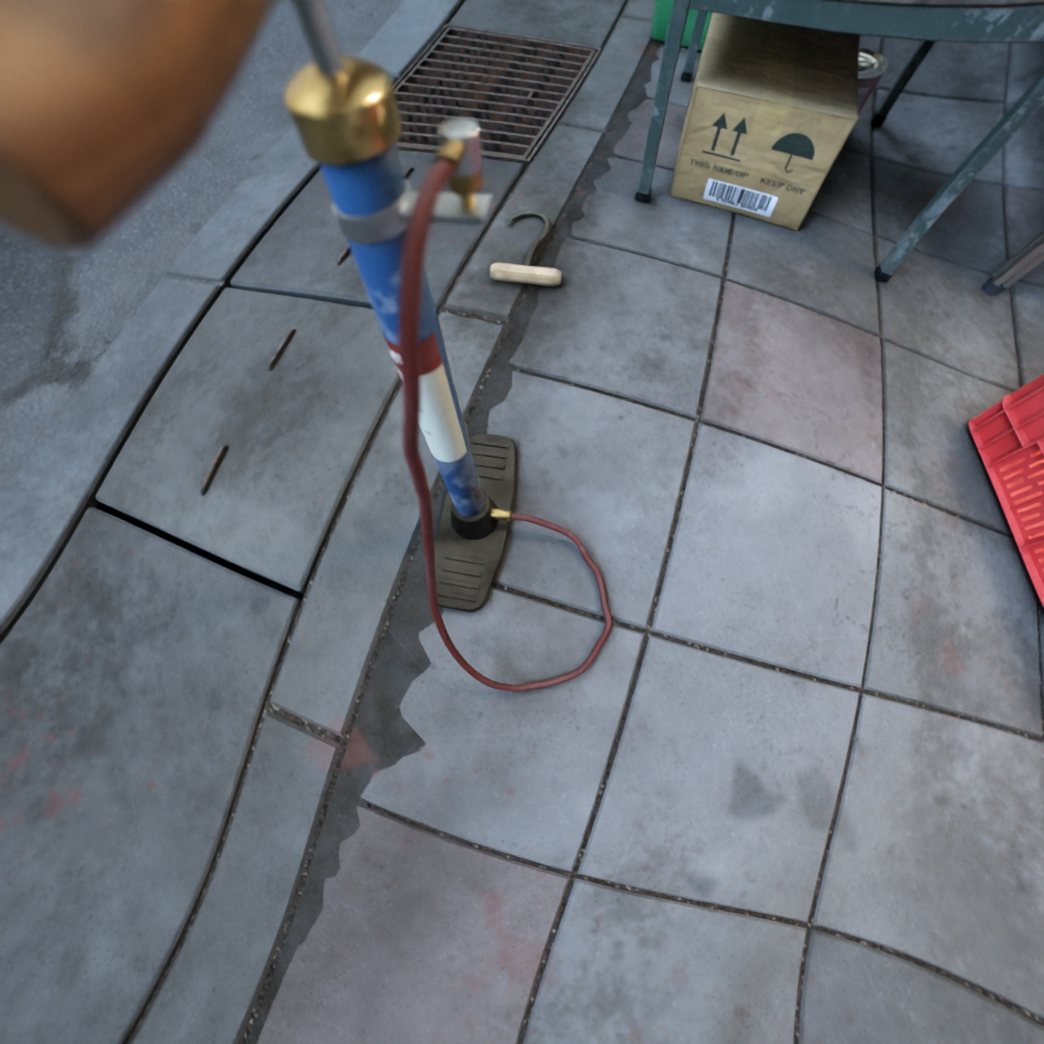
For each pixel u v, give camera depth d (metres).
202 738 0.537
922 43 0.846
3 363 0.716
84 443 0.661
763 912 0.487
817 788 0.532
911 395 0.711
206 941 0.464
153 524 0.629
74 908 0.474
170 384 0.703
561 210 0.820
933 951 0.472
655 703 0.566
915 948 0.472
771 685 0.572
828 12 0.504
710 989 0.459
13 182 0.069
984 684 0.568
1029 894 0.491
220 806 0.512
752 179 0.753
